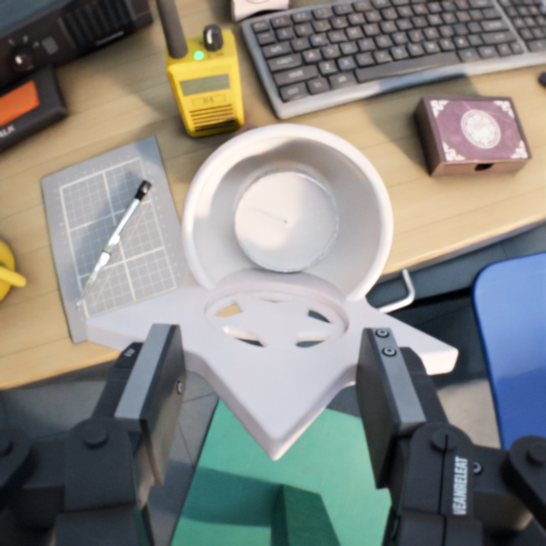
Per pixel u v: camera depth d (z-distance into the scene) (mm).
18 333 393
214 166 143
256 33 455
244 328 139
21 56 395
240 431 1059
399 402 86
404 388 90
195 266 154
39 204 426
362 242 169
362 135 449
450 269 1179
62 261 409
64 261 409
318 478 1032
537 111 465
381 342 106
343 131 449
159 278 407
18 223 421
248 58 470
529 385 659
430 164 431
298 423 97
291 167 171
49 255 413
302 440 1056
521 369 666
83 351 392
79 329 394
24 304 401
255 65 462
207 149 442
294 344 133
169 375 101
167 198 426
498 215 431
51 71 441
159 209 423
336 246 179
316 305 161
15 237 417
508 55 466
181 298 147
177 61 332
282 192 162
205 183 151
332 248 180
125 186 428
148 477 84
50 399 1074
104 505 60
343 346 129
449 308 1153
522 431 640
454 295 797
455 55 456
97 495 61
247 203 163
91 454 69
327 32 454
